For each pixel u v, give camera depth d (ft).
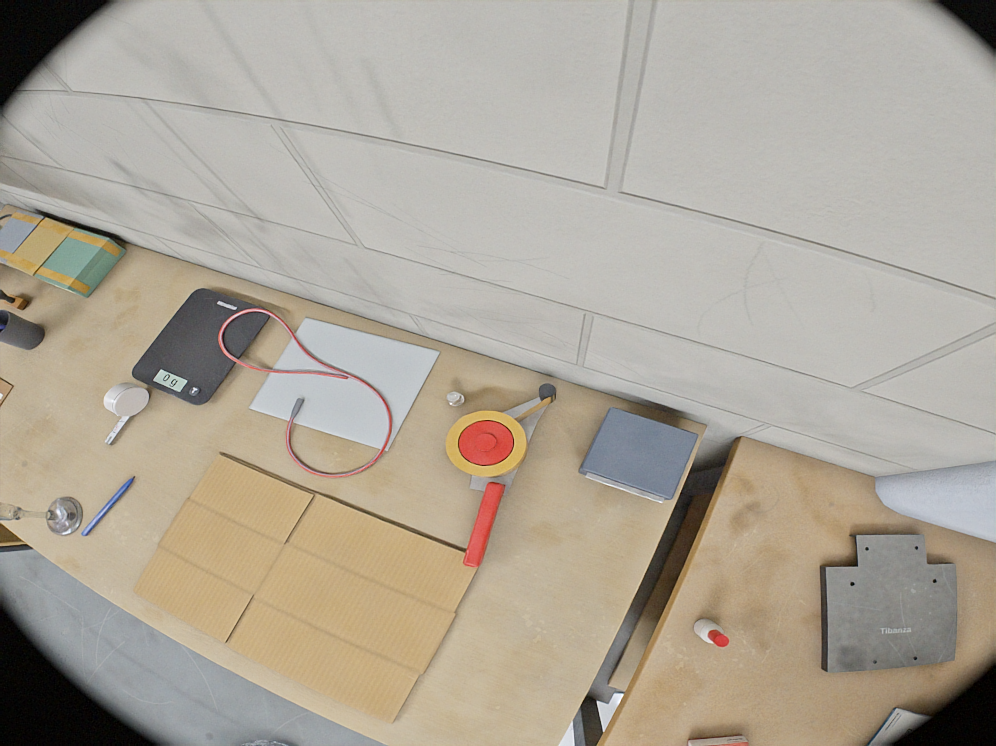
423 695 2.007
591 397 2.506
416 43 0.774
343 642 2.089
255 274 2.698
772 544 2.185
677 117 0.751
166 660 4.593
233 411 2.576
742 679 1.964
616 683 3.189
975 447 1.519
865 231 0.832
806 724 1.859
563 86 0.769
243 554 2.260
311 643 2.090
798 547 2.171
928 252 0.816
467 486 2.364
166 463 2.480
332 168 1.280
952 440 1.538
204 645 2.115
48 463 2.507
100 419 2.597
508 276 1.561
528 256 1.384
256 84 1.016
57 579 4.951
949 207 0.705
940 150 0.619
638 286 1.330
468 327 2.251
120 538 2.331
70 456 2.518
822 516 2.218
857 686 1.906
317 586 2.191
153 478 2.450
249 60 0.940
